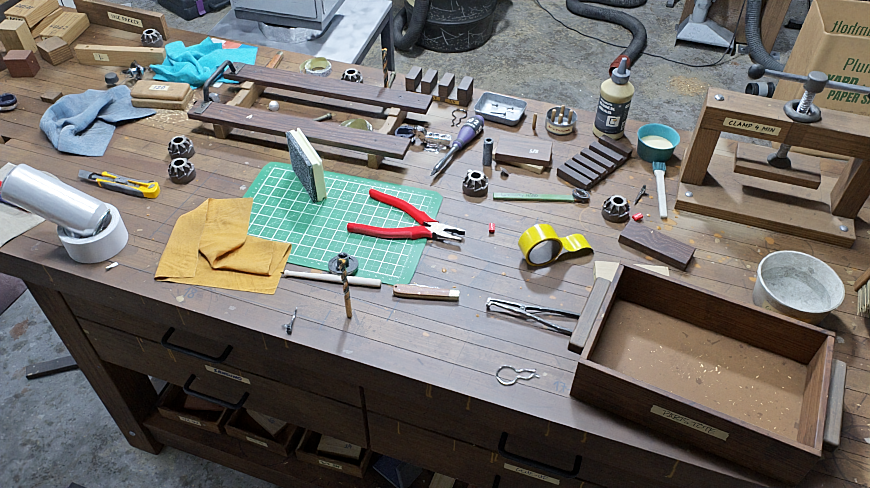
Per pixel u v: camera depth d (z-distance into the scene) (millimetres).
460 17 3140
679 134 1426
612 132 1394
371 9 1954
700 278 1156
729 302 1017
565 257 1188
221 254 1169
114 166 1352
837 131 1118
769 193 1267
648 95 3050
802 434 925
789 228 1217
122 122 1450
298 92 1527
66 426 1934
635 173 1341
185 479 1829
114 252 1186
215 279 1151
